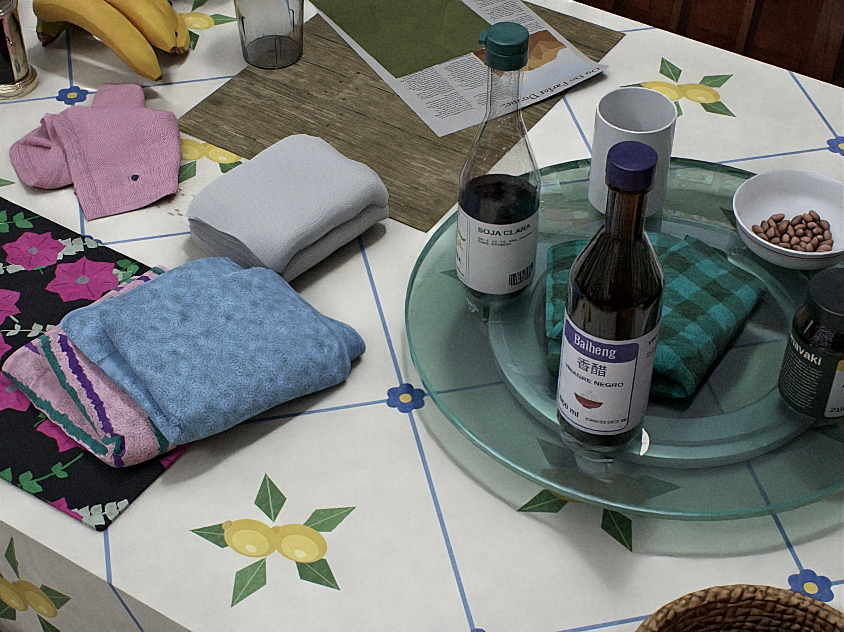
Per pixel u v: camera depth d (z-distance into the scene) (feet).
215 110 5.042
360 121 4.998
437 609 3.533
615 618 3.516
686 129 4.978
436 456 3.892
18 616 3.949
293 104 5.070
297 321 4.039
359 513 3.749
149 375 3.800
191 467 3.859
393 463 3.873
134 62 5.004
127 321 3.881
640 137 4.211
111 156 4.735
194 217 4.408
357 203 4.385
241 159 4.843
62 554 3.648
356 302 4.335
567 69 5.231
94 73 5.209
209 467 3.859
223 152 4.871
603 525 3.723
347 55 5.296
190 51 5.315
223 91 5.126
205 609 3.529
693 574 3.613
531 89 5.139
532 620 3.511
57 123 4.830
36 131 4.940
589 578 3.602
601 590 3.576
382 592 3.569
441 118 5.010
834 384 3.711
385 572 3.613
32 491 3.782
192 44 5.349
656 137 4.224
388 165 4.818
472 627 3.496
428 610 3.531
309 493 3.796
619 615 3.522
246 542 3.678
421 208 4.654
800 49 8.891
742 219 4.325
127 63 5.025
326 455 3.893
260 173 4.419
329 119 5.006
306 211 4.298
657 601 3.553
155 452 3.827
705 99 5.109
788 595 3.313
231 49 5.326
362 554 3.653
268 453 3.897
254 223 4.270
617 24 5.465
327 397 4.049
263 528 3.711
